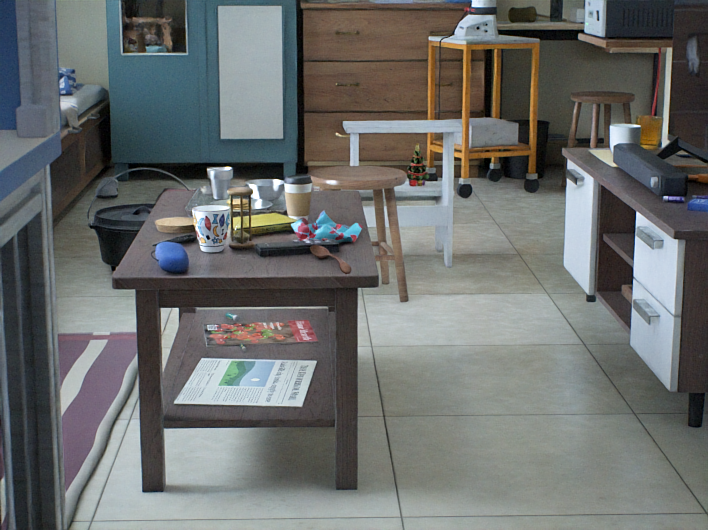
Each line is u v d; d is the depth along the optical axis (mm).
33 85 1257
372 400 3361
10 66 1276
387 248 4412
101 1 6924
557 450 3021
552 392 3424
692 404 3156
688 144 3853
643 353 3337
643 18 4519
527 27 6524
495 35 6208
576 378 3538
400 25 6539
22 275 1276
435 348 3809
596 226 3943
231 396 2900
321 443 3064
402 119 6638
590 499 2748
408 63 6580
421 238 5301
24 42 1242
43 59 1246
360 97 6608
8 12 1265
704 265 3035
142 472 2771
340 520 2645
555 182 6623
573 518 2655
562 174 6868
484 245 5173
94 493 2777
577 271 4143
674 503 2728
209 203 3428
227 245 2934
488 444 3058
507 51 7045
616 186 3570
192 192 3596
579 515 2669
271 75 6532
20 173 1112
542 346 3829
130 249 2893
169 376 3052
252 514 2673
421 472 2891
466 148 6132
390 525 2621
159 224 3074
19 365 1285
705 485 2821
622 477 2864
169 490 2793
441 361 3686
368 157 6673
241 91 6544
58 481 1323
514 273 4714
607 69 7082
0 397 802
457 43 6123
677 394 3409
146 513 2678
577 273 4143
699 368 3088
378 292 4446
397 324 4058
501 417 3238
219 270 2699
